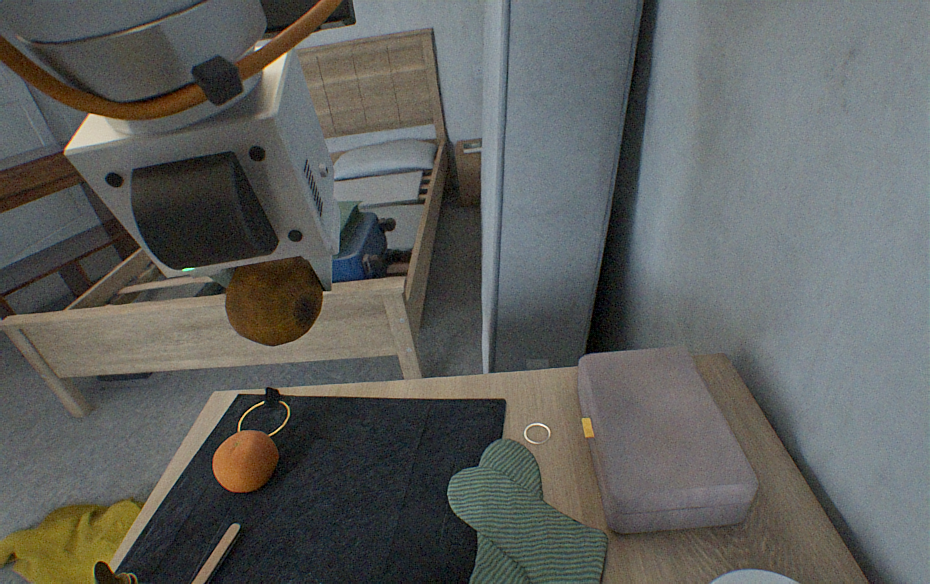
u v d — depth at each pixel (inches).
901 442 12.18
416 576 14.77
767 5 16.39
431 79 111.35
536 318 38.12
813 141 14.86
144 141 6.19
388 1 104.20
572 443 18.63
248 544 16.32
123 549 16.72
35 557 45.31
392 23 106.79
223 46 5.65
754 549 14.10
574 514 16.06
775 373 18.54
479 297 81.90
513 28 26.67
